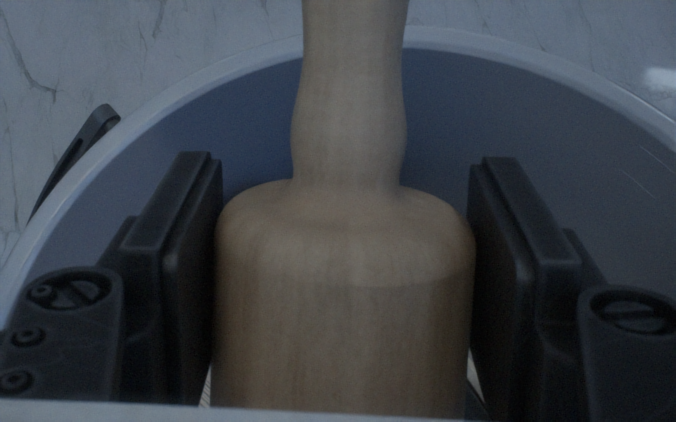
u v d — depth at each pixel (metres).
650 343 0.077
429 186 0.378
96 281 0.094
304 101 0.115
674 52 0.524
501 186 0.112
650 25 0.534
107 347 0.078
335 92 0.111
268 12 0.566
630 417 0.067
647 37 0.530
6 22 0.584
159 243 0.096
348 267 0.102
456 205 0.386
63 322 0.083
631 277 0.314
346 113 0.111
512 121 0.298
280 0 0.569
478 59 0.272
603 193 0.297
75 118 0.545
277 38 0.557
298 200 0.116
